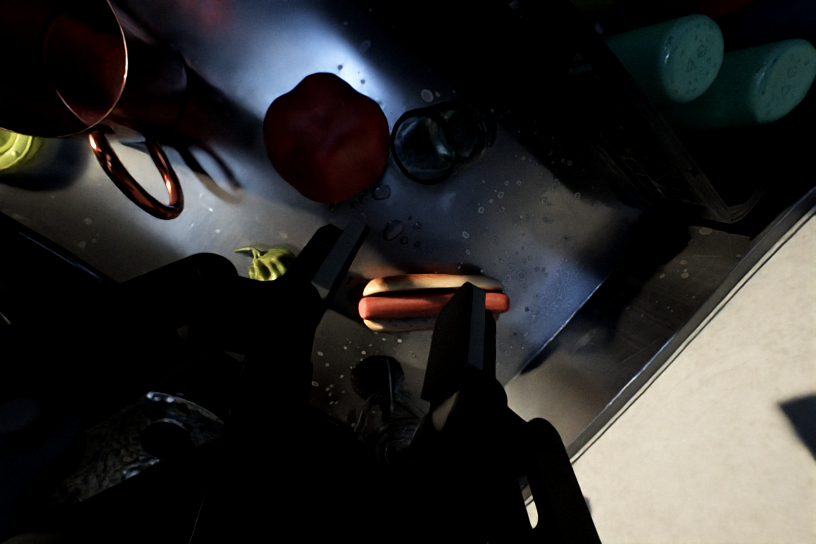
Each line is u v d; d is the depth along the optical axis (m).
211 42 0.245
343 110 0.214
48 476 0.051
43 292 0.277
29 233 0.264
